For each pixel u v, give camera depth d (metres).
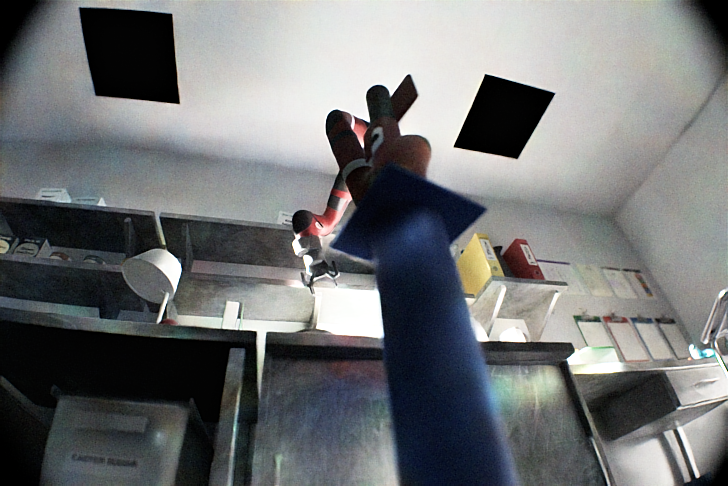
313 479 0.795
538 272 1.962
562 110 2.409
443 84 2.229
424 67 2.142
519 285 1.857
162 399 1.189
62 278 1.409
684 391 1.385
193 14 1.806
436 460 0.405
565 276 2.493
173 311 1.586
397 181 0.656
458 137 2.526
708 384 1.442
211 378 1.078
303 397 0.918
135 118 2.206
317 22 1.908
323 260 1.361
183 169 2.340
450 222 0.746
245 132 2.366
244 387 1.143
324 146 2.495
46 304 1.519
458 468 0.393
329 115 1.292
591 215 3.166
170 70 2.016
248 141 2.418
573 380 1.136
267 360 0.959
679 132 2.577
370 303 1.710
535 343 1.142
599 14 1.931
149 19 1.793
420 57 2.095
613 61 2.151
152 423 0.751
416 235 0.636
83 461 0.660
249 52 1.993
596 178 2.887
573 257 2.674
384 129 0.937
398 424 0.469
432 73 2.173
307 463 0.816
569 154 2.692
